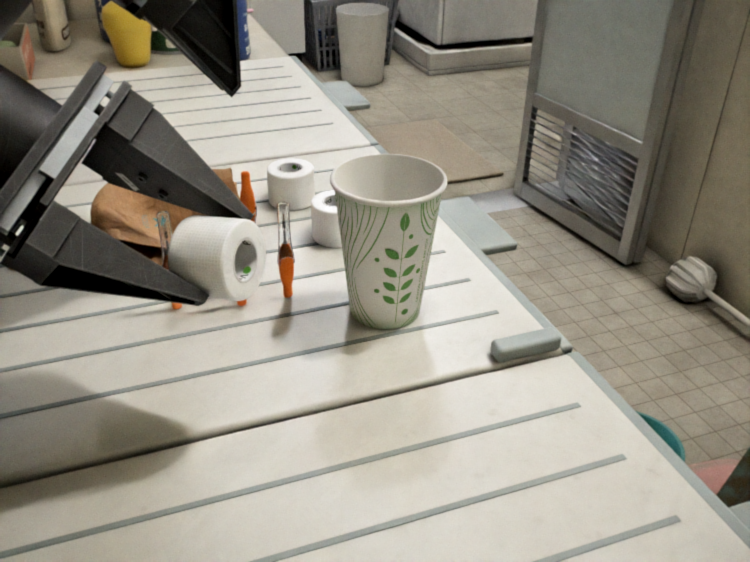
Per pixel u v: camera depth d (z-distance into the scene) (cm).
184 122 89.2
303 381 49.7
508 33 295.2
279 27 279.3
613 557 38.3
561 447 44.8
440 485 42.2
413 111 255.0
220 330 54.3
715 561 38.2
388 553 38.4
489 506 41.0
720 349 145.1
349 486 42.1
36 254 35.8
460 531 39.6
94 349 52.3
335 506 40.9
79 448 44.3
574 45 167.3
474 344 53.2
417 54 294.3
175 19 48.3
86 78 37.0
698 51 152.7
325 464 43.5
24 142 35.6
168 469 43.0
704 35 150.4
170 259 39.2
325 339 53.6
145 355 51.8
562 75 173.1
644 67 151.3
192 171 39.7
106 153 40.5
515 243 66.0
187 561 37.8
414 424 46.3
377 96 267.6
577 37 165.8
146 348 52.5
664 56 145.3
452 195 200.8
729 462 120.2
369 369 50.8
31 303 57.0
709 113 152.8
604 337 148.0
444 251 64.1
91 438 45.0
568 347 53.2
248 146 83.3
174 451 44.2
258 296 58.1
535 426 46.3
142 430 45.7
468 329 54.8
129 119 38.2
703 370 139.7
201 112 92.1
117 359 51.4
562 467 43.5
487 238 66.5
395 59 306.3
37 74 108.6
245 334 54.0
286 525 39.8
